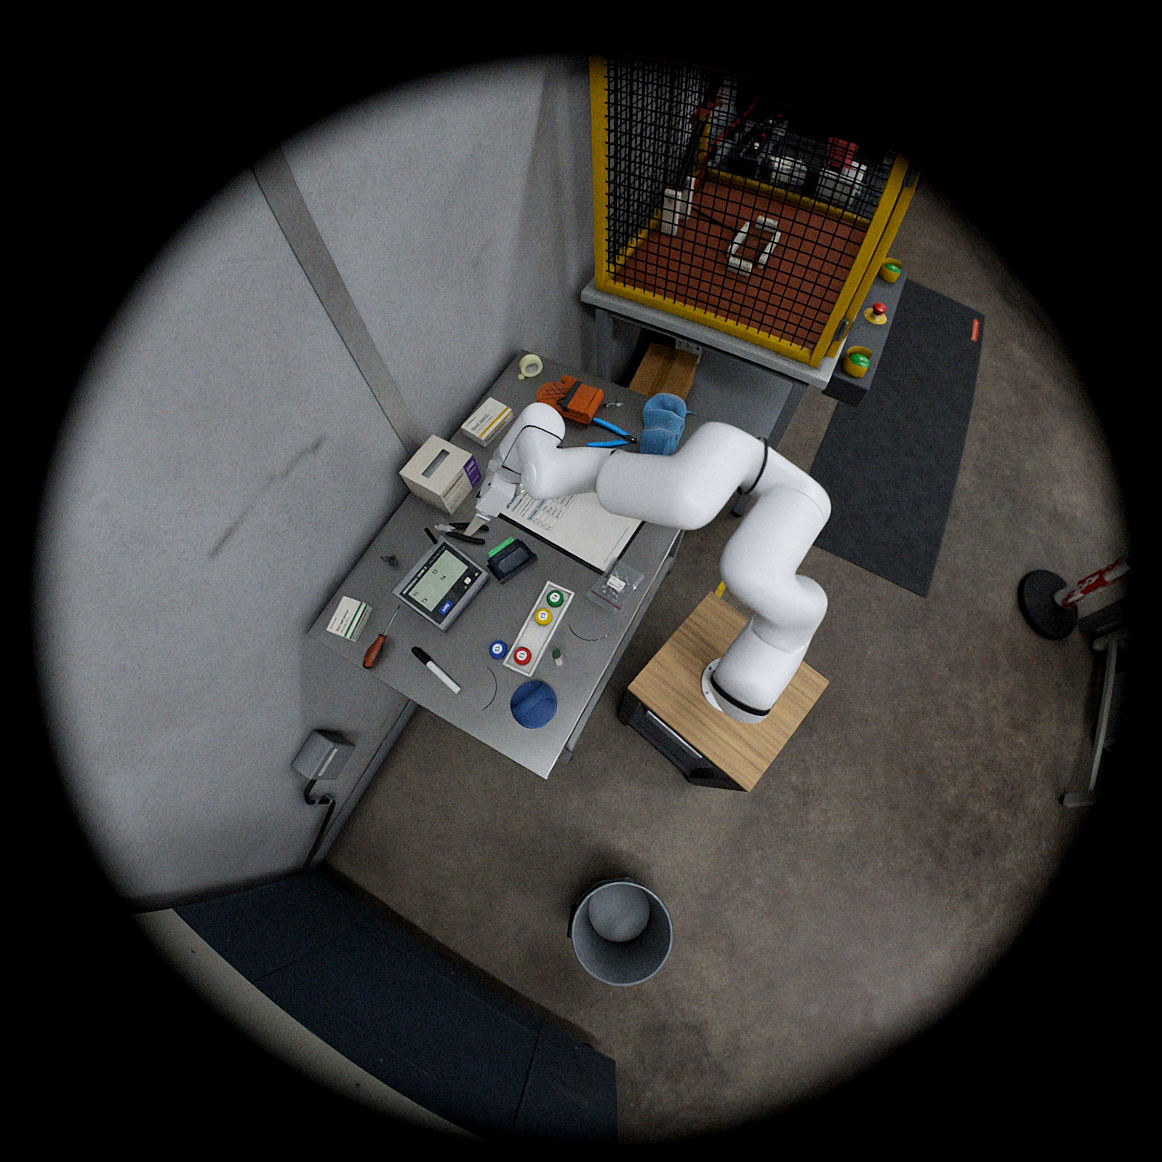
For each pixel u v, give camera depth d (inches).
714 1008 54.28
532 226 41.84
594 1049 53.16
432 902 59.81
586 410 44.26
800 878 59.09
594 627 38.84
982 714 64.79
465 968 56.95
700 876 59.83
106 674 24.78
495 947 57.77
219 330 22.70
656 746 60.40
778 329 46.19
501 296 43.28
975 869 57.74
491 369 47.73
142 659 26.89
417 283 33.62
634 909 58.68
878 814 61.19
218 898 40.03
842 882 58.58
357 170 24.46
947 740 63.90
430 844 62.31
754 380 77.60
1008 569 72.21
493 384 49.35
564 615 39.29
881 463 79.45
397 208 28.54
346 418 34.07
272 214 21.69
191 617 29.25
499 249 39.60
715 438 21.81
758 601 21.02
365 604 38.87
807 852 60.13
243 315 23.49
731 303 50.19
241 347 24.35
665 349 72.81
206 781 36.30
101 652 24.00
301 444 31.50
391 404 37.43
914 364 87.13
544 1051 45.22
